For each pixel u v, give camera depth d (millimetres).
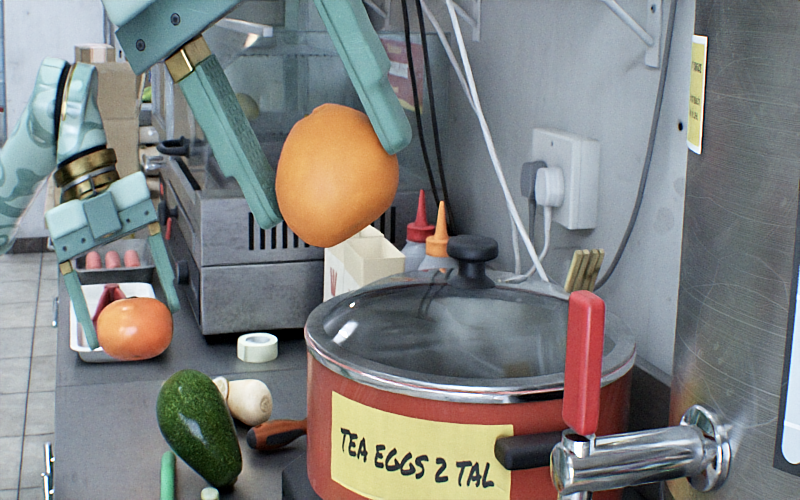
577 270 978
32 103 1030
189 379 1005
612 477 475
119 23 452
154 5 445
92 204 1027
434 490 721
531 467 693
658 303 1031
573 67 1191
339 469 766
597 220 1150
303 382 1298
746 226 468
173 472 984
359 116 468
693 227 517
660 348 1030
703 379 505
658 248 1028
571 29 1192
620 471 476
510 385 706
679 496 531
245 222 1399
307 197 453
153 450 1090
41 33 5649
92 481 1014
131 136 2502
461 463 714
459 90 1548
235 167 474
